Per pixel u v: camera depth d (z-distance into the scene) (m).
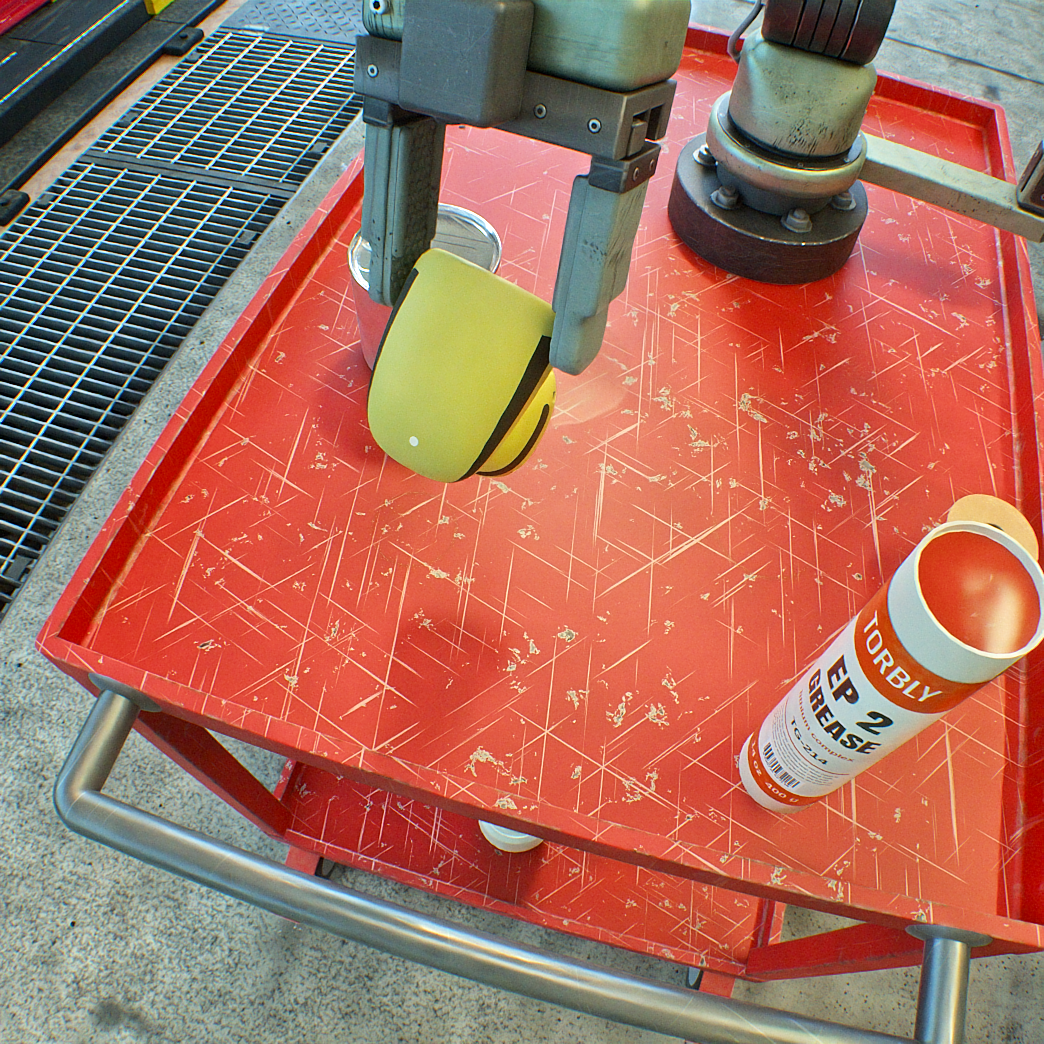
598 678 0.489
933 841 0.447
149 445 1.433
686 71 0.859
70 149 1.894
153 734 0.561
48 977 0.974
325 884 0.399
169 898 1.046
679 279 0.674
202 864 0.395
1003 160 0.779
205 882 0.395
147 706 0.446
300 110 2.012
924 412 0.618
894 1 0.501
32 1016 0.948
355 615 0.498
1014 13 2.729
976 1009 1.036
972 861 0.442
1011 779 0.469
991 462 0.598
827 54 0.558
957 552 0.278
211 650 0.478
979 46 2.535
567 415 0.590
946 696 0.285
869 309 0.675
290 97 2.040
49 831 1.074
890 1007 1.035
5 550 1.915
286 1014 0.984
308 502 0.537
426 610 0.503
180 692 0.435
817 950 0.667
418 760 0.455
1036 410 0.593
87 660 0.439
